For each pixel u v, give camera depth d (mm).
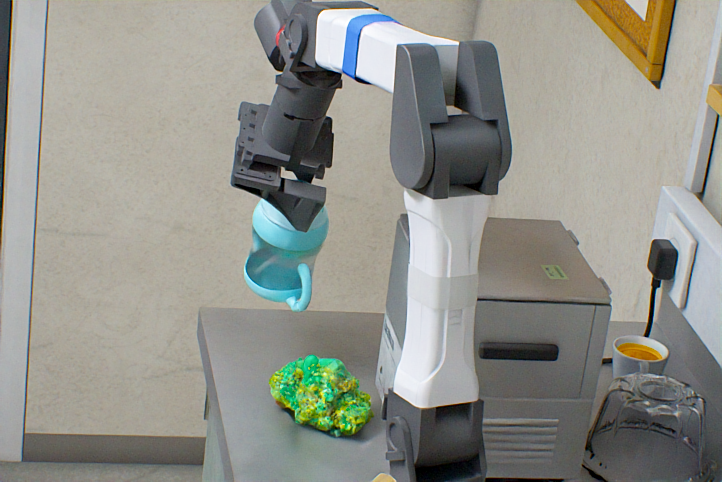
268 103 3307
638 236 2441
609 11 2556
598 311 1849
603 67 2608
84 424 3500
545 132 2865
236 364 2094
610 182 2559
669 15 2344
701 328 2092
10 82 3229
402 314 1949
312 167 1945
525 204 2953
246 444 1933
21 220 3318
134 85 3254
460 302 1673
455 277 1664
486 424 1879
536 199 2896
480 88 1651
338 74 1893
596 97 2633
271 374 2082
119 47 3222
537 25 2930
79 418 3494
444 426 1701
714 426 2092
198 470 3555
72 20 3189
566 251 1945
